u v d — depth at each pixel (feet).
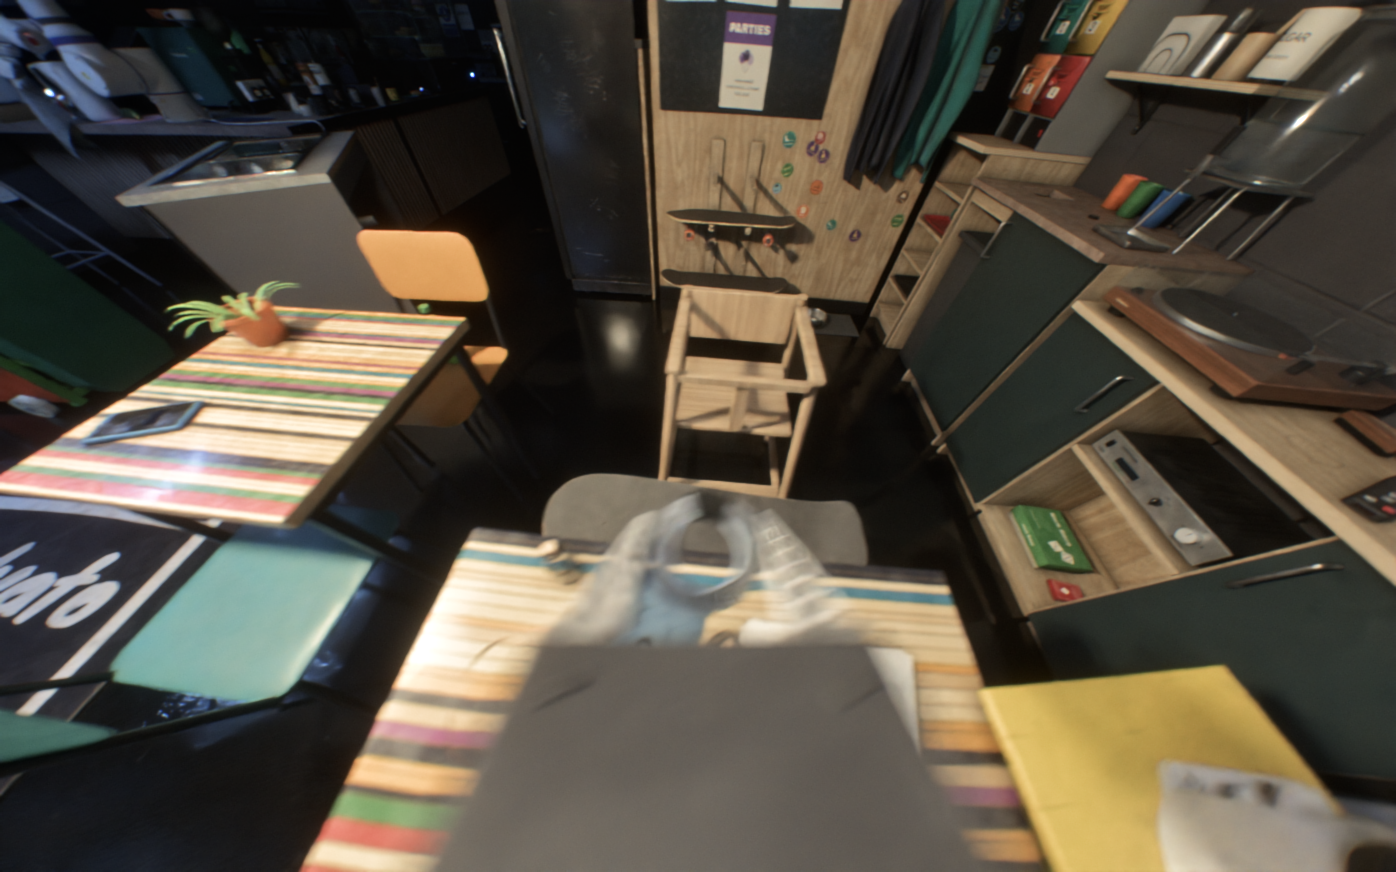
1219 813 0.897
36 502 4.033
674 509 0.571
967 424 4.455
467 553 1.538
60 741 1.201
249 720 2.854
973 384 4.357
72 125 5.568
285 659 1.992
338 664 3.153
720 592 0.519
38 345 4.424
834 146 5.274
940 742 0.212
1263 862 0.793
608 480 2.926
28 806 2.443
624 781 0.199
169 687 1.881
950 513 4.430
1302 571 1.736
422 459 4.439
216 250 3.861
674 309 7.391
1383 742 1.510
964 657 1.331
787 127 5.146
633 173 5.740
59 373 4.678
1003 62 4.612
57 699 2.844
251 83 6.143
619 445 4.980
